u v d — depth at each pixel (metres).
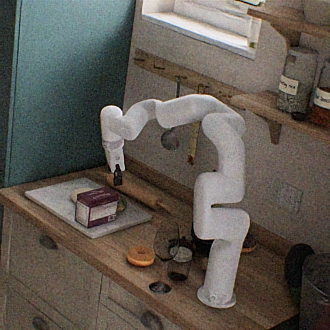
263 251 2.844
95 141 3.292
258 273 2.687
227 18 3.078
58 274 2.884
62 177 3.196
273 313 2.463
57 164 3.185
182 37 3.021
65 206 2.912
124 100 3.323
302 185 2.736
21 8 2.784
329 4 2.365
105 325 2.719
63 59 3.006
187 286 2.540
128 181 3.124
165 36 3.085
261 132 2.825
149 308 2.547
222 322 2.374
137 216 2.921
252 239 2.817
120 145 2.696
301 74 2.658
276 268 2.739
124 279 2.536
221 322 2.374
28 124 3.001
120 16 3.133
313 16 2.407
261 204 2.884
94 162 3.333
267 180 2.844
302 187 2.737
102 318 2.725
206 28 3.066
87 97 3.167
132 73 3.258
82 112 3.178
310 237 2.750
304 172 2.720
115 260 2.630
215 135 2.349
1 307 3.203
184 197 3.137
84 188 2.974
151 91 3.196
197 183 2.351
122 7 3.123
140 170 3.297
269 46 2.733
